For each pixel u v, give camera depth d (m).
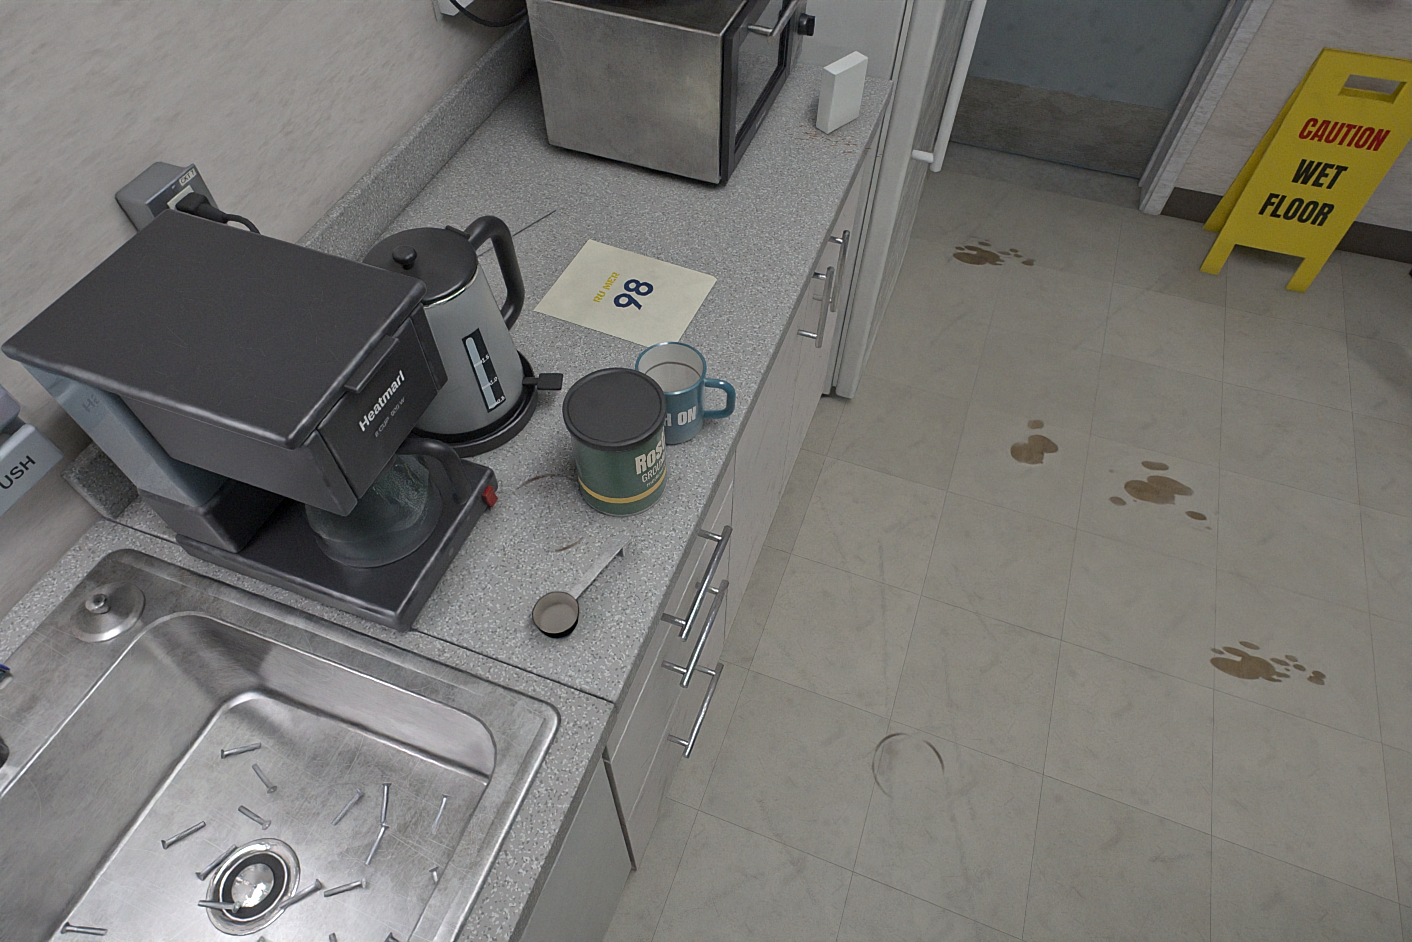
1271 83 2.355
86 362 0.675
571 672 0.864
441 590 0.917
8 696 0.847
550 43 1.223
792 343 1.438
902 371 2.337
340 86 1.137
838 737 1.748
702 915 1.558
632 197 1.312
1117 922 1.559
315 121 1.112
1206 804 1.679
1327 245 2.417
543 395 1.078
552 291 1.188
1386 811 1.677
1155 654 1.859
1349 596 1.945
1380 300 2.500
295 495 0.732
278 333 0.695
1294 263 2.593
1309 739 1.756
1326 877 1.608
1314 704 1.798
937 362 2.357
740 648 1.860
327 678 0.909
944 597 1.935
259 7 0.987
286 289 0.725
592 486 0.938
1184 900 1.582
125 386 0.662
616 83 1.234
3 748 0.607
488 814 0.782
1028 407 2.263
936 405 2.266
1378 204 2.496
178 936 0.881
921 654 1.854
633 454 0.885
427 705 0.858
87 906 0.897
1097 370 2.341
